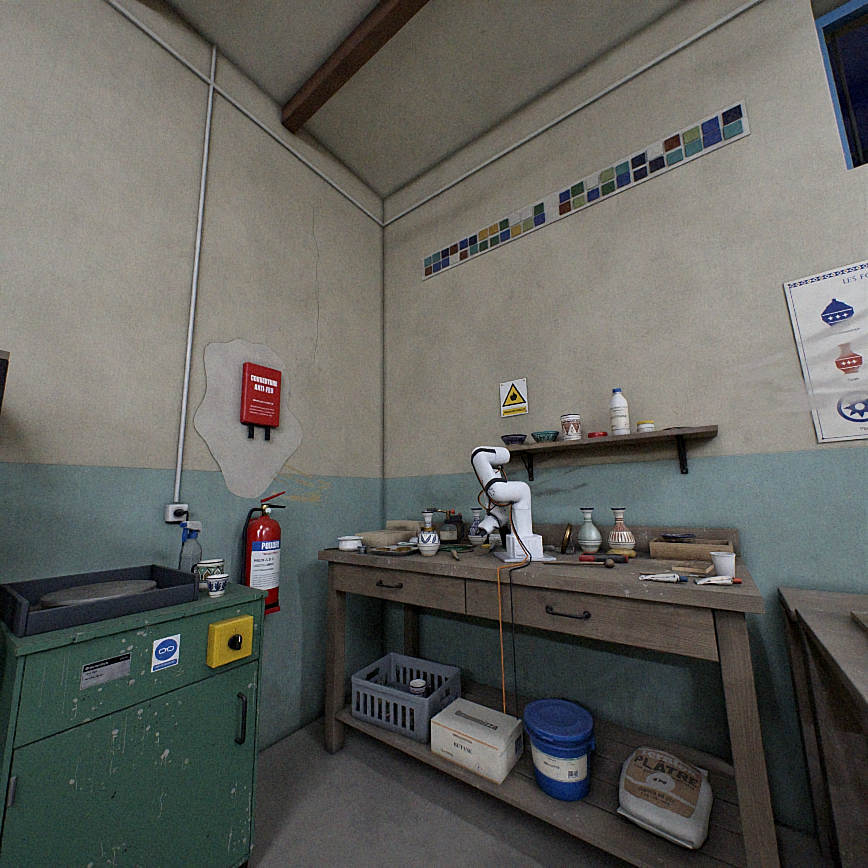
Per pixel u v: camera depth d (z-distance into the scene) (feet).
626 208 5.721
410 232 8.438
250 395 5.716
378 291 8.615
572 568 3.959
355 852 3.804
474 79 6.552
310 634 6.242
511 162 7.052
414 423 7.729
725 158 5.035
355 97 6.803
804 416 4.294
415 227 8.362
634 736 4.711
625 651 5.058
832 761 2.961
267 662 5.610
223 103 6.020
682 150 5.340
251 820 3.606
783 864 3.588
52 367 4.074
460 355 7.239
